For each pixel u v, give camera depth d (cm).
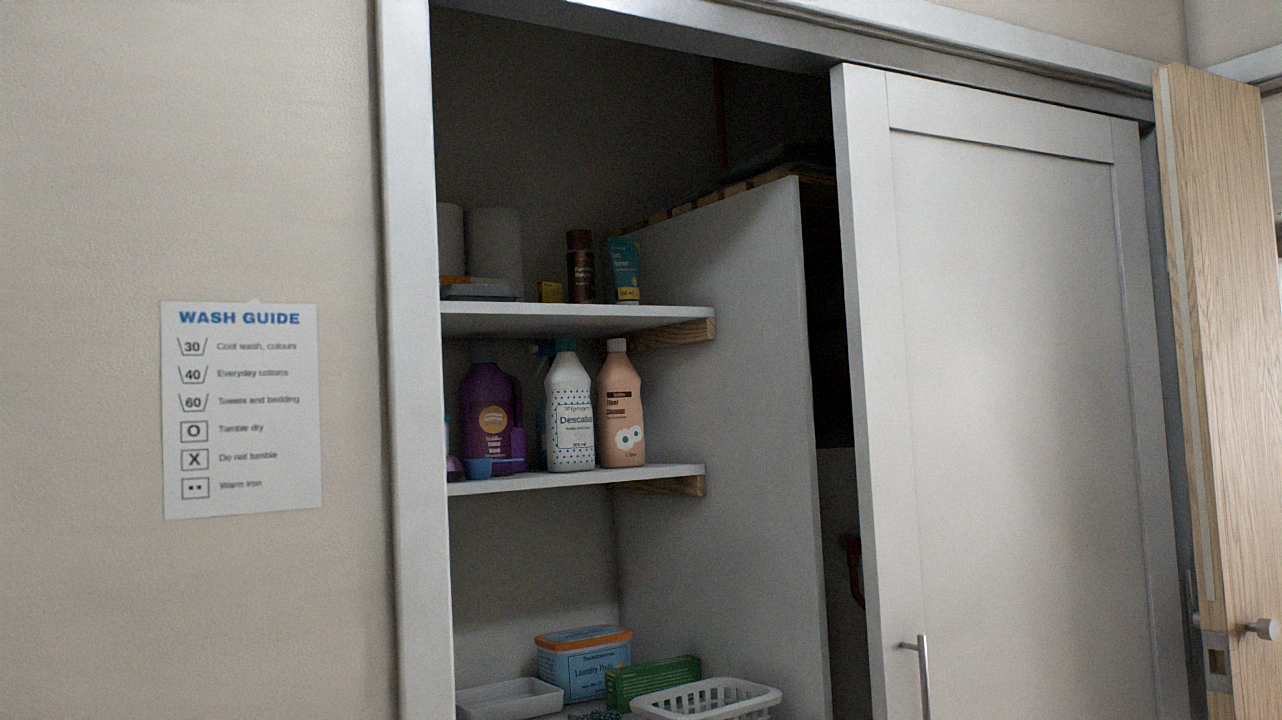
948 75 163.1
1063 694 167.1
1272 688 171.8
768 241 178.6
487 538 208.3
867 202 151.5
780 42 144.1
